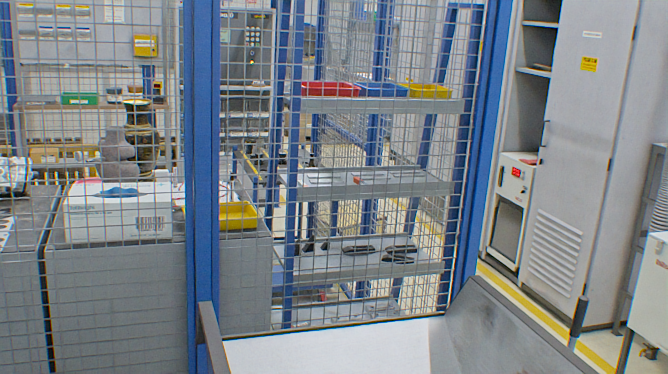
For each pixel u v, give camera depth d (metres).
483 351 1.797
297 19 1.838
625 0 3.054
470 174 2.154
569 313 3.561
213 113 1.803
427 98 2.024
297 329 1.849
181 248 1.943
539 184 3.792
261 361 1.791
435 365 1.925
